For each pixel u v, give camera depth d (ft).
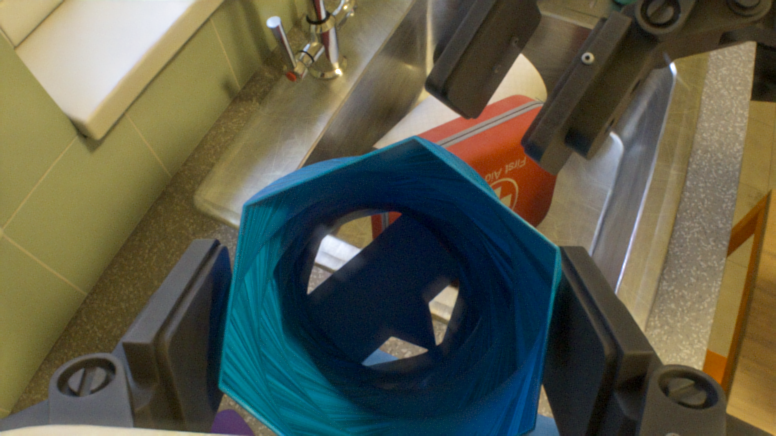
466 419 0.381
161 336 0.278
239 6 1.995
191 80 1.916
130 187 1.830
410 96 2.799
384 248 0.718
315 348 0.599
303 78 2.010
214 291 0.353
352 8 2.152
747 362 2.057
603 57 0.390
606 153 2.626
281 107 2.152
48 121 1.404
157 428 0.271
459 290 0.686
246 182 1.986
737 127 1.989
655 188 1.868
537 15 0.494
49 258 1.586
